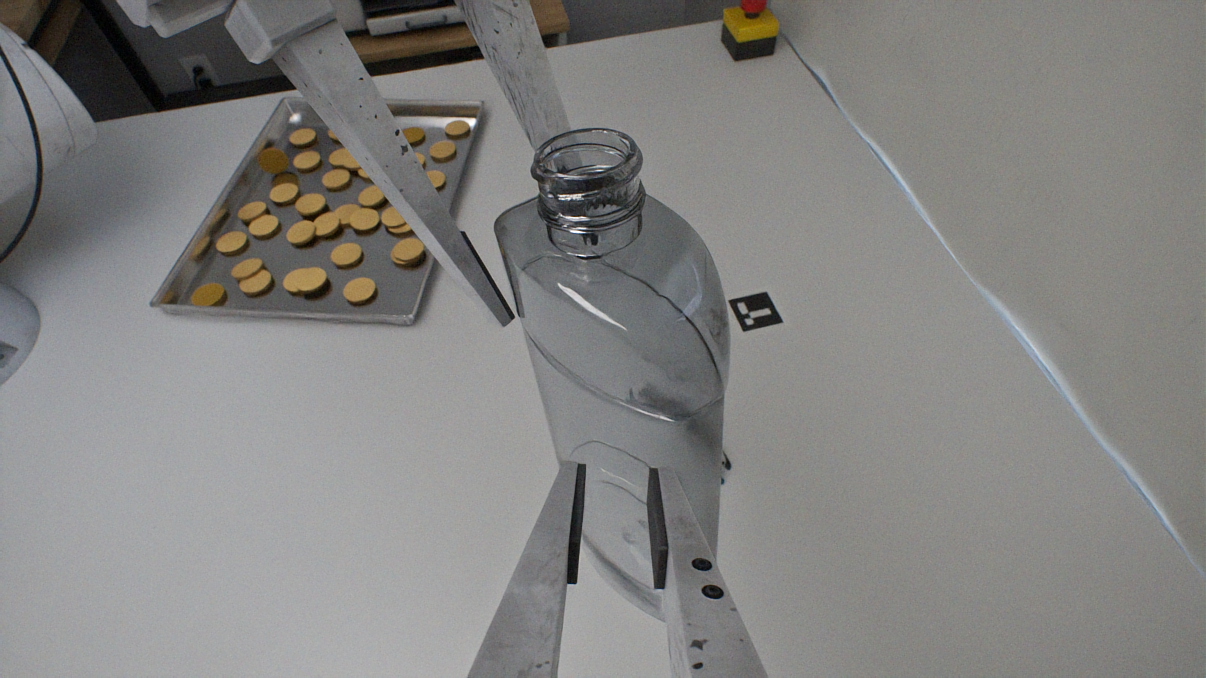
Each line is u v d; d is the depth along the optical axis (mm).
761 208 841
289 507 623
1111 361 601
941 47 733
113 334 759
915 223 814
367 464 646
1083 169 586
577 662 532
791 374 689
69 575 592
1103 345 607
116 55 1684
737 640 96
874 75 861
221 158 949
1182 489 560
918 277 761
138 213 885
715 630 97
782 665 525
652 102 988
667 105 982
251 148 919
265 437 669
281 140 968
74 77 1703
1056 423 642
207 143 972
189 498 632
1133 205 550
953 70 723
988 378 676
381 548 595
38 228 875
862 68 884
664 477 147
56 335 762
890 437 641
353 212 851
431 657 539
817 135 925
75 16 1461
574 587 568
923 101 783
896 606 548
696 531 125
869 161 887
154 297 756
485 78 1045
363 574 582
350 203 878
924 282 756
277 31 146
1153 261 544
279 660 542
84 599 579
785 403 668
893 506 599
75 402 705
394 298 774
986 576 559
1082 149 582
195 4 142
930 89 766
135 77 1648
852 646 531
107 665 545
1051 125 606
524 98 195
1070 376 652
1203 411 527
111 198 906
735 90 998
